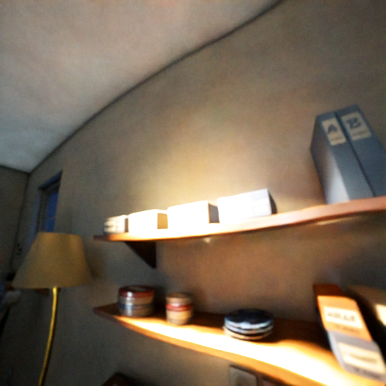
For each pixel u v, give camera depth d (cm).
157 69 114.5
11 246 218.8
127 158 107.0
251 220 38.8
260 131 65.6
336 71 53.4
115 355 74.3
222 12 79.3
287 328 38.3
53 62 98.9
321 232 45.8
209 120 80.6
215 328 43.3
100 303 89.5
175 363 57.9
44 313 124.7
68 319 103.5
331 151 32.7
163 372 59.4
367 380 24.7
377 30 50.2
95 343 83.9
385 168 27.3
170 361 59.2
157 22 83.5
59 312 112.0
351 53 52.3
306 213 32.5
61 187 157.5
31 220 198.0
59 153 188.0
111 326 80.7
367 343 25.7
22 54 92.5
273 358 29.0
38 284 62.7
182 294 54.7
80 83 118.1
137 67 111.6
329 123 34.0
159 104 104.4
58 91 121.5
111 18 79.8
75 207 130.3
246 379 44.6
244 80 75.4
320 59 57.5
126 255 87.3
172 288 68.7
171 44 96.7
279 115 62.5
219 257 62.2
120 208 98.8
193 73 95.8
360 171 28.9
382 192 26.8
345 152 31.0
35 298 141.4
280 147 59.8
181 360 57.1
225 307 55.3
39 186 209.8
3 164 224.5
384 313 25.4
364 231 40.0
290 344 32.4
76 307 101.5
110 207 104.2
